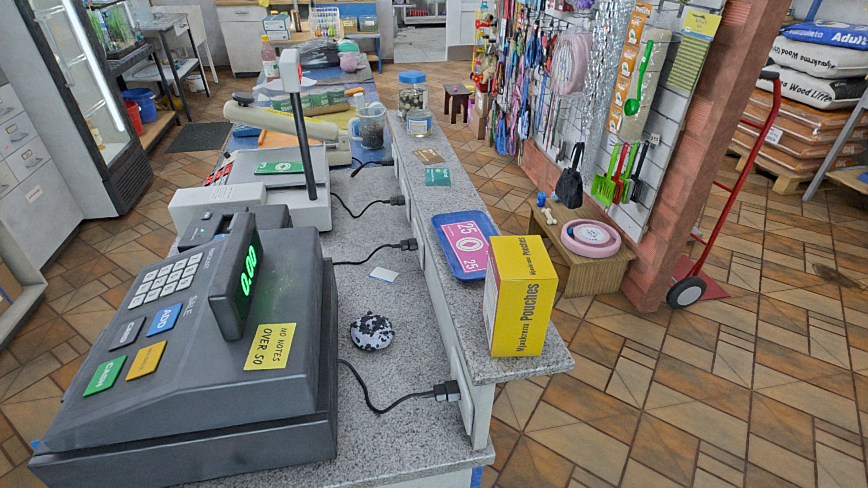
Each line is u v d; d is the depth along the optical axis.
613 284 2.246
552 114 2.753
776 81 1.575
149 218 2.848
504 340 0.529
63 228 2.498
